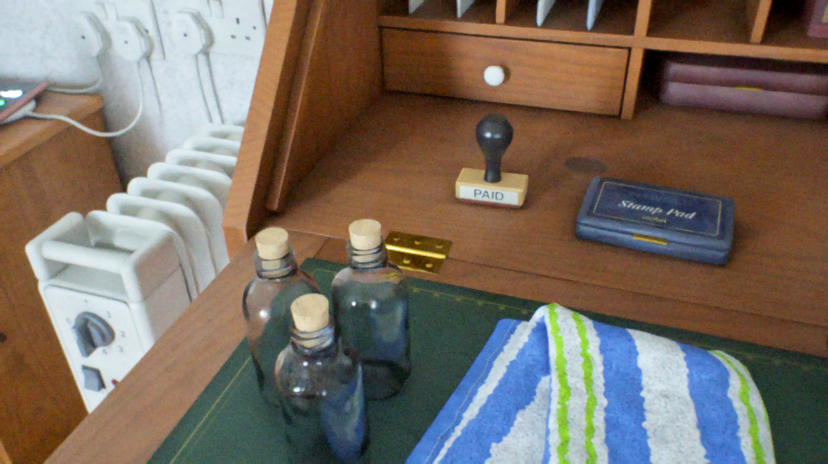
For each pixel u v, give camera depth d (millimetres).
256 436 370
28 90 1066
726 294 453
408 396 389
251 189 518
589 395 340
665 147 615
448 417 370
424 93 715
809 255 484
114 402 393
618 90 649
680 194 520
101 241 856
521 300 452
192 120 1104
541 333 377
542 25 648
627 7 683
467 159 608
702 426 327
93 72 1117
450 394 389
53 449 1141
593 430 325
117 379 843
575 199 551
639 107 683
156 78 1082
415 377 400
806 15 622
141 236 824
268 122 523
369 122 672
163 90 1090
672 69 665
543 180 575
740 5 676
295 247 508
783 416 372
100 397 877
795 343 416
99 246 862
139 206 860
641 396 342
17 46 1140
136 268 740
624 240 493
